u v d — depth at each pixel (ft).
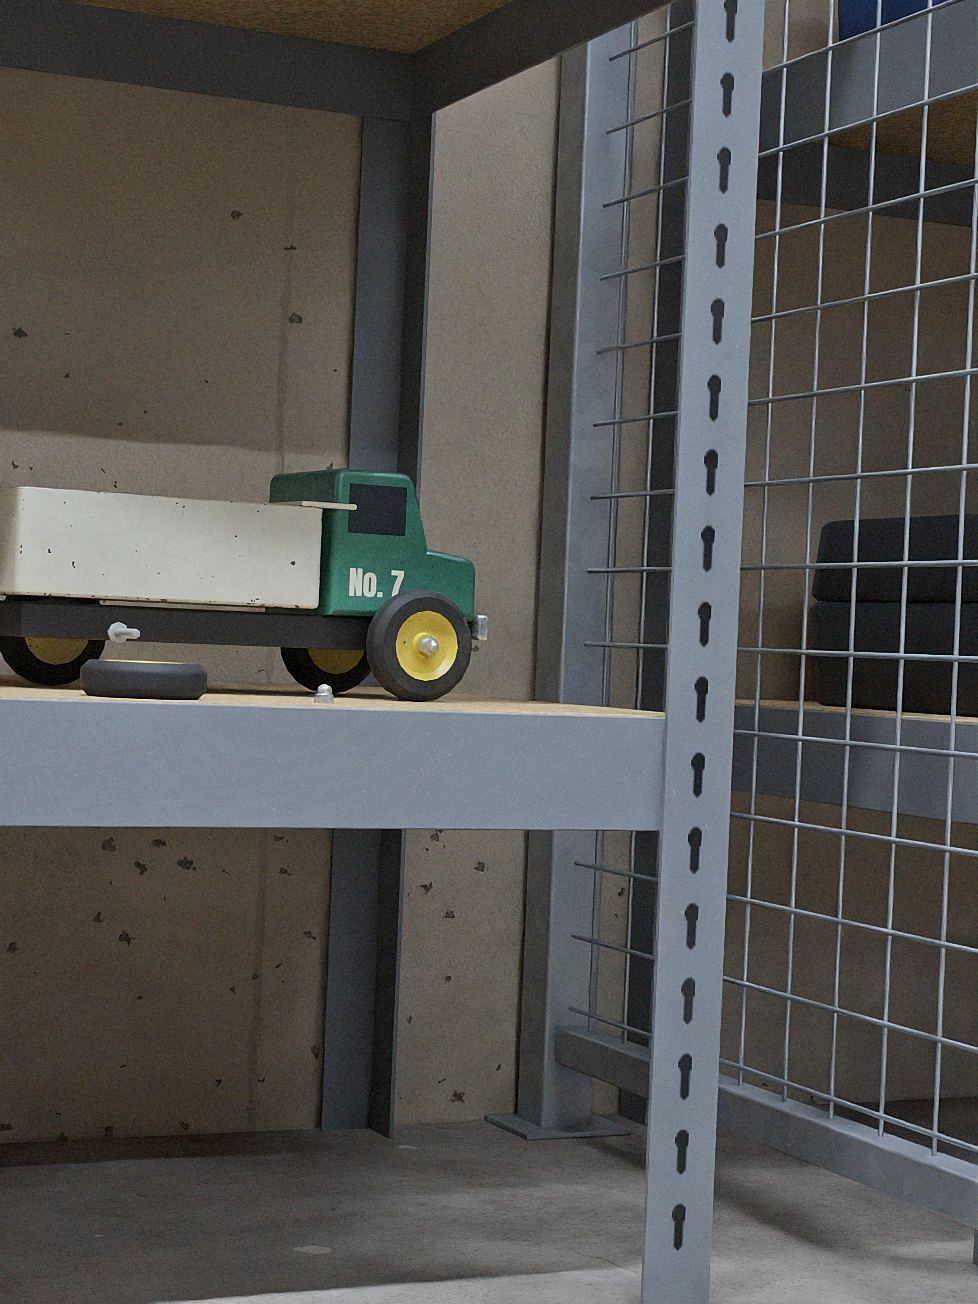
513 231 5.523
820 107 5.049
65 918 5.127
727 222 4.007
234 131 5.241
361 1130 5.373
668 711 3.982
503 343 5.519
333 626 4.225
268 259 5.280
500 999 5.555
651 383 5.218
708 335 3.997
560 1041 5.410
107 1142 5.136
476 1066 5.534
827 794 4.931
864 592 5.198
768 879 5.846
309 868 5.353
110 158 5.128
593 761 3.940
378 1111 5.355
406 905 5.452
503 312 5.517
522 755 3.886
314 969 5.364
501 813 3.873
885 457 5.956
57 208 5.083
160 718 3.634
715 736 4.020
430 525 5.454
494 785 3.867
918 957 6.032
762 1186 4.979
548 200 5.558
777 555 5.834
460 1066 5.517
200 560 4.061
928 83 4.322
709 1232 4.038
